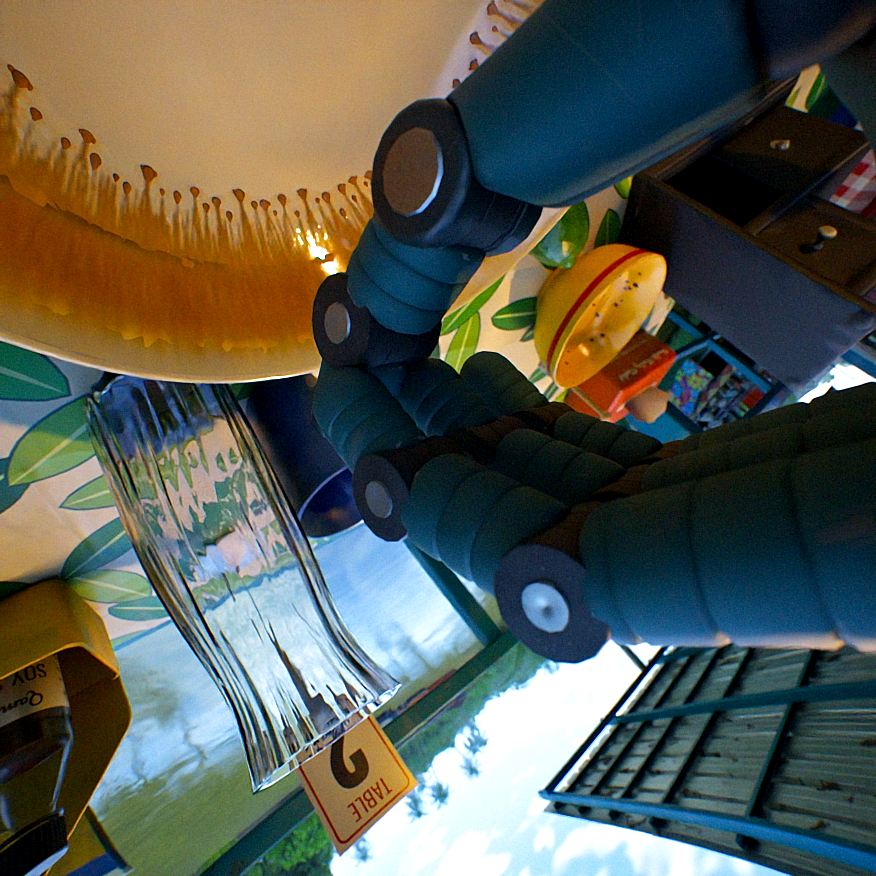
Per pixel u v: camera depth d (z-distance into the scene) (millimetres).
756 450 59
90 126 130
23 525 244
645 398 689
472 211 67
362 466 80
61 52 122
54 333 113
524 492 67
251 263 175
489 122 57
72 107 126
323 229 195
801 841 2039
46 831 230
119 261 135
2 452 208
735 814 2332
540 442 88
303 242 190
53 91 122
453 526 67
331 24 160
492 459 89
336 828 288
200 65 145
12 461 214
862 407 53
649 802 2864
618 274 355
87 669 324
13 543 248
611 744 4282
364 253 81
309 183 190
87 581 311
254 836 629
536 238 214
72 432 225
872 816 2065
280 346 177
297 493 250
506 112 55
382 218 75
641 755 3710
